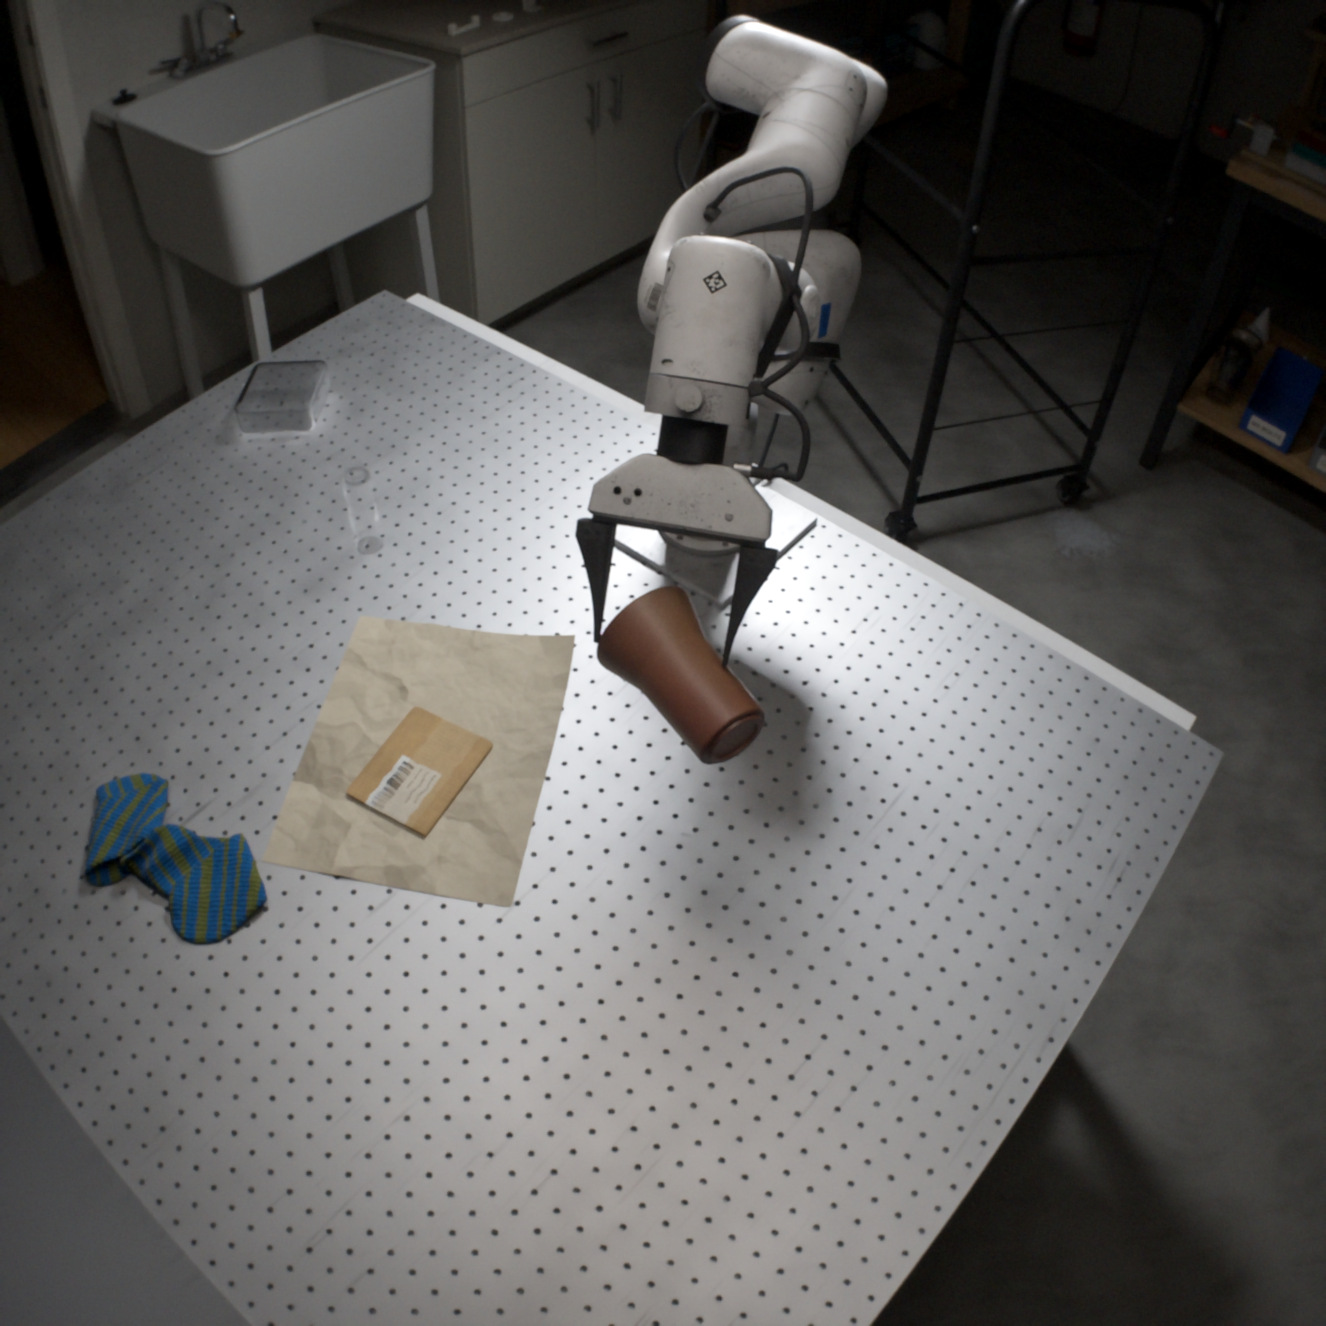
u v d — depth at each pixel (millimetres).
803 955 1005
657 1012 961
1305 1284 1340
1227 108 4070
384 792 1097
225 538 1336
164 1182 809
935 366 2036
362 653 1221
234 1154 836
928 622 1293
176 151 1878
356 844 1056
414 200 2290
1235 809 1967
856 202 3090
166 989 935
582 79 2484
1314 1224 1409
